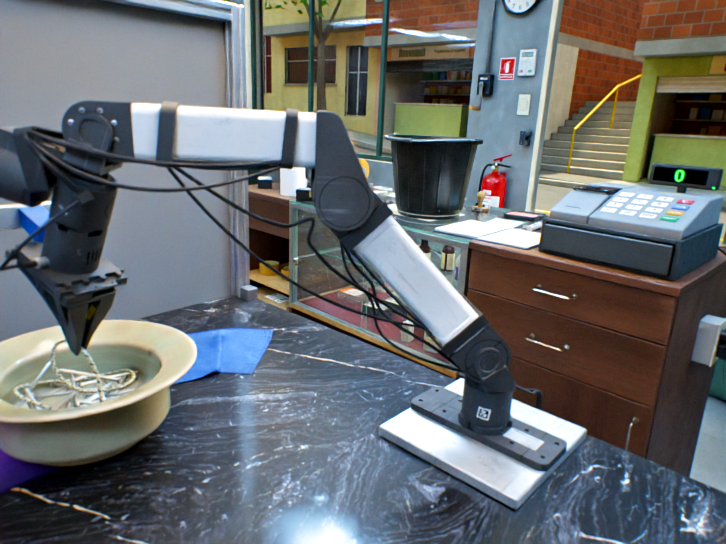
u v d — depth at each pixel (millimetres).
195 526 567
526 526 586
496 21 3341
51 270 592
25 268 576
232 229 1194
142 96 1001
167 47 1016
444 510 603
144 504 595
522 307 1514
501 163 3473
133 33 968
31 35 860
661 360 1286
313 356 956
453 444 696
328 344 1006
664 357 1292
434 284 644
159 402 686
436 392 801
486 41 3407
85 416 611
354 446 708
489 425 701
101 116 532
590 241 1372
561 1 3152
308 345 999
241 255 1202
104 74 947
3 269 556
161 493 612
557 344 1460
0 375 673
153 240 1076
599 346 1382
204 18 1056
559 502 625
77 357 768
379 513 594
